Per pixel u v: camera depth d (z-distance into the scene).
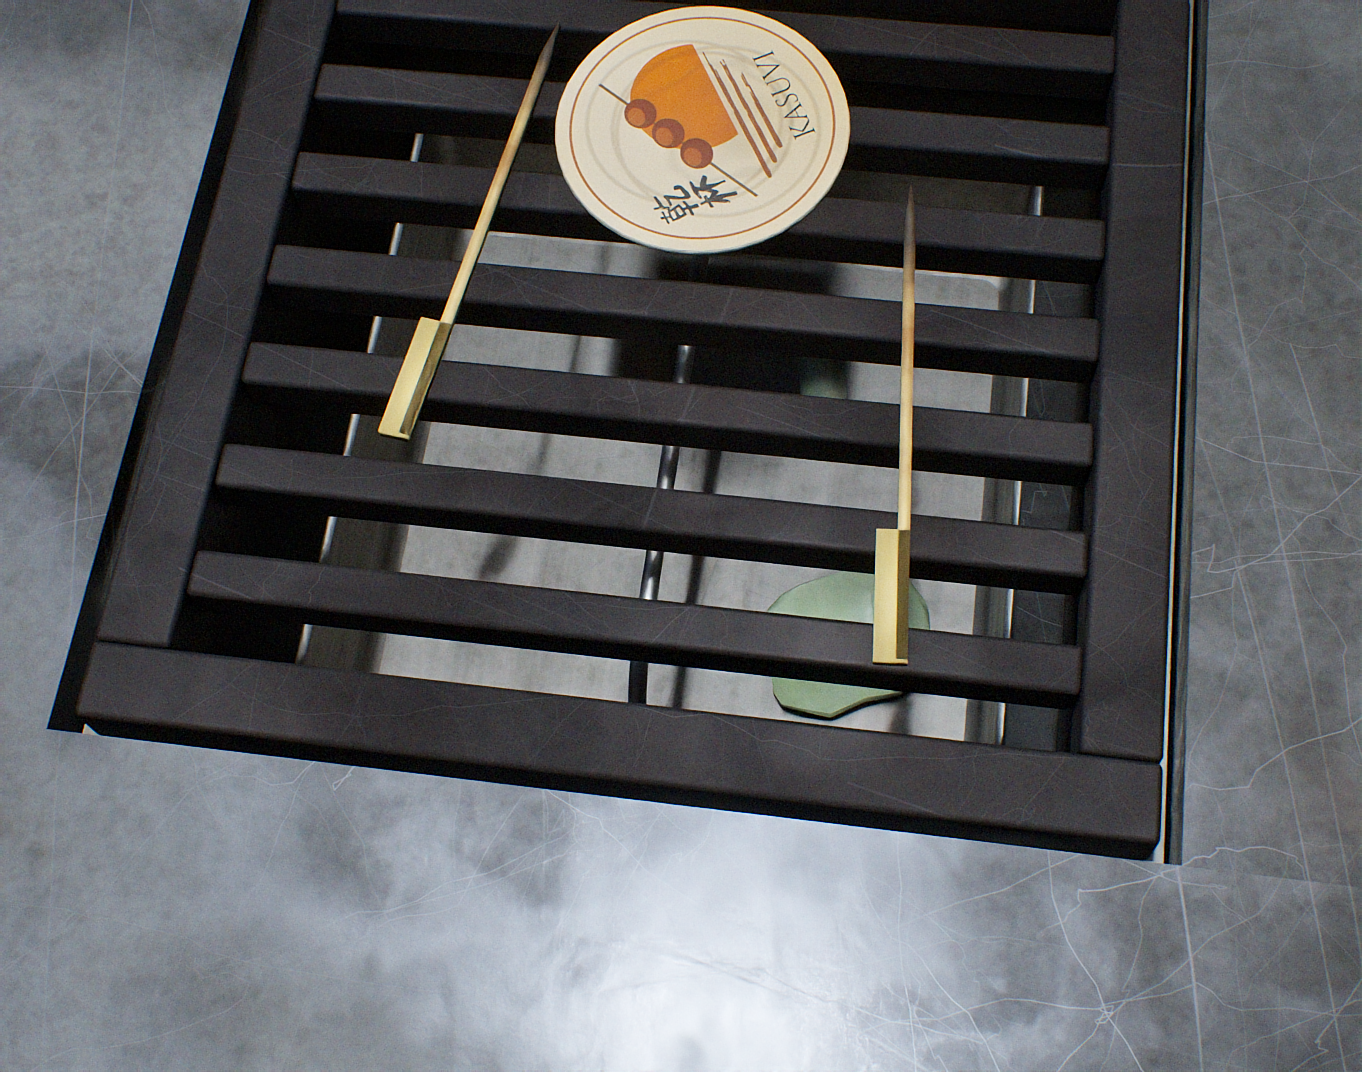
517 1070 0.461
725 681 0.649
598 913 0.475
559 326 0.558
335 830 0.488
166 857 0.487
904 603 0.503
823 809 0.489
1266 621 0.497
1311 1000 0.458
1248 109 0.562
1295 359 0.528
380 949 0.475
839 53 0.582
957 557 0.511
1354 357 0.527
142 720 0.504
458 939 0.475
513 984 0.469
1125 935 0.466
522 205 0.564
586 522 0.521
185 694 0.506
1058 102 0.655
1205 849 0.474
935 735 0.637
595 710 0.498
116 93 0.586
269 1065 0.465
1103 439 0.522
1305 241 0.543
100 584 0.529
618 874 0.479
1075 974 0.463
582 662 0.655
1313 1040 0.454
